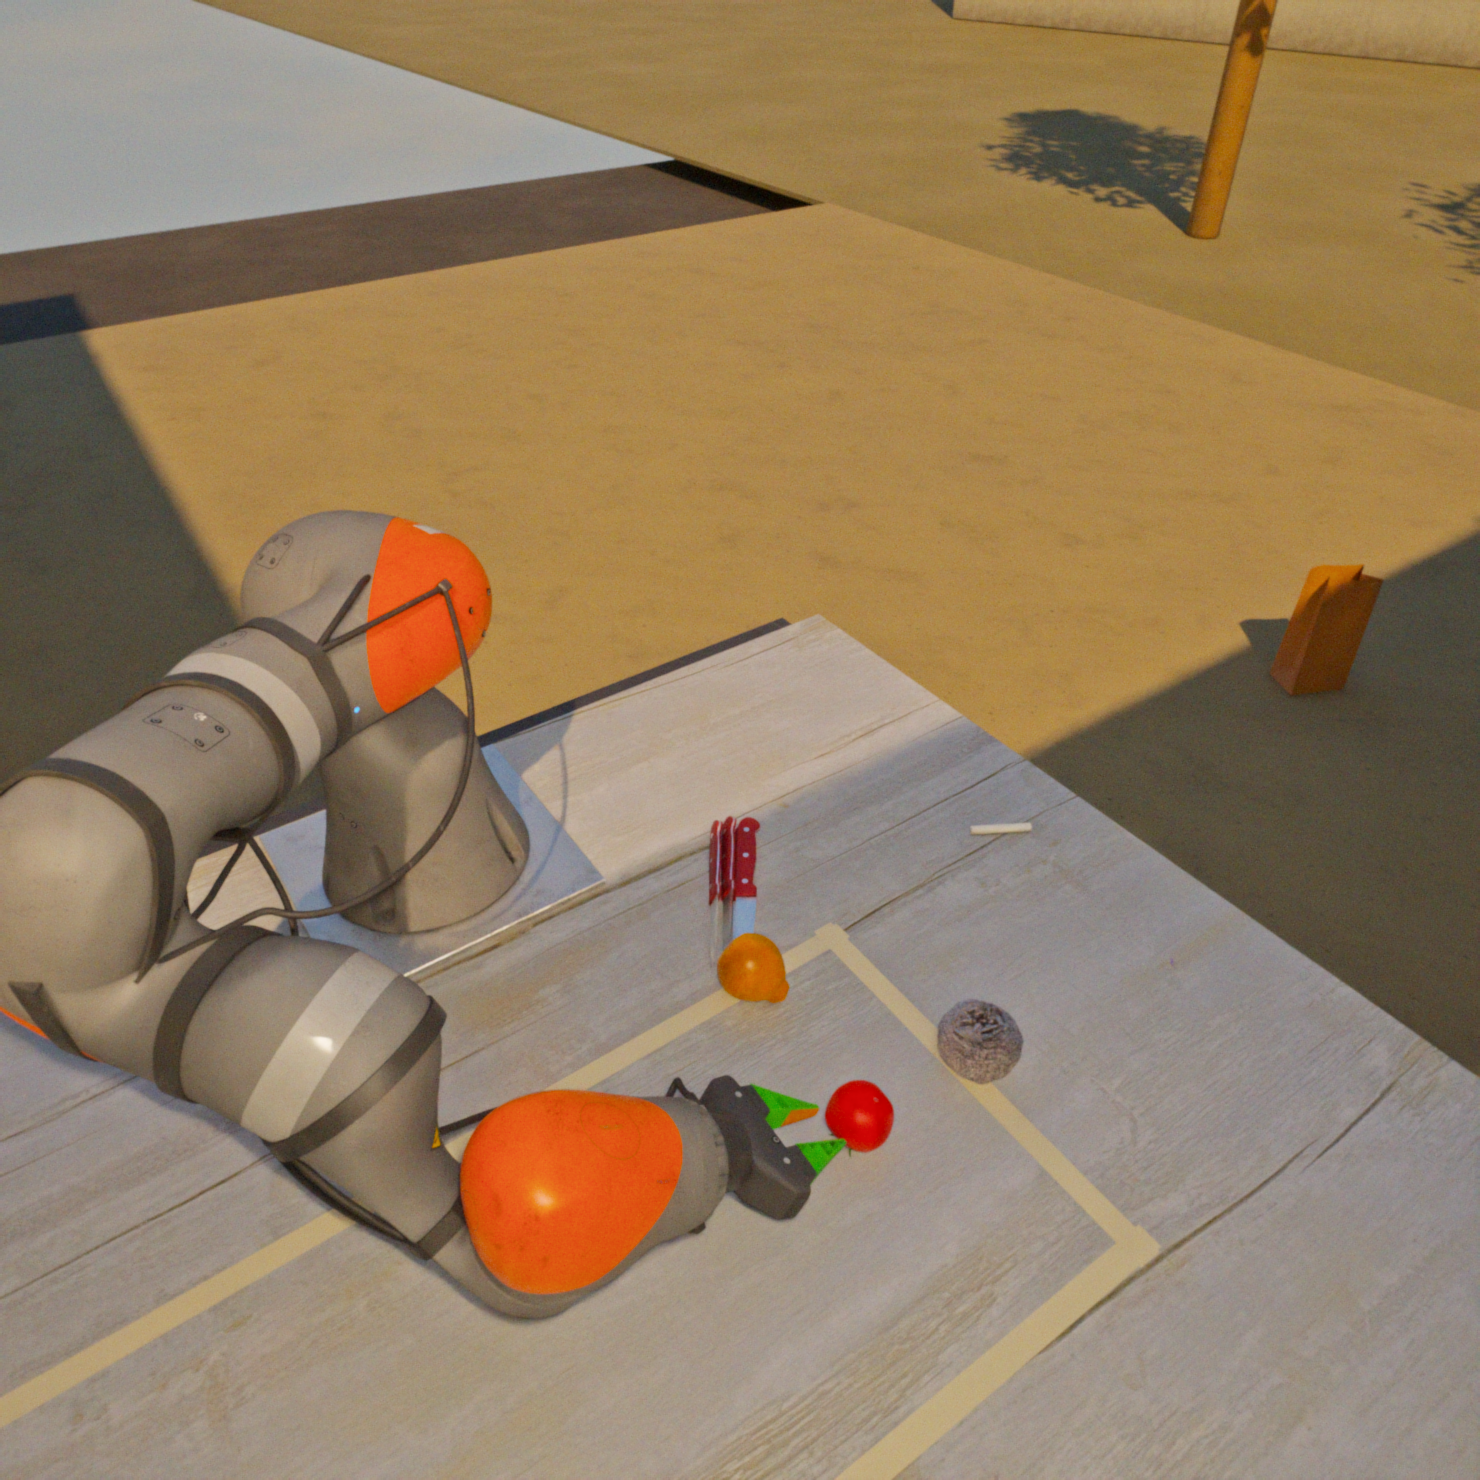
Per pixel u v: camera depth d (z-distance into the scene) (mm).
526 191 8595
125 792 693
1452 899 2372
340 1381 855
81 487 4015
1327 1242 937
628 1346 874
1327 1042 1097
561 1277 706
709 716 1527
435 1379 856
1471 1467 805
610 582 3454
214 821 772
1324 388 4707
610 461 4165
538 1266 695
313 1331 885
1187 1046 1094
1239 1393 845
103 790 683
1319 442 4264
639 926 1223
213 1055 699
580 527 3746
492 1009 1135
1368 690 2977
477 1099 1051
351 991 723
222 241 7471
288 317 5547
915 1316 891
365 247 7329
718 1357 867
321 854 1302
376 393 4726
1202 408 4540
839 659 1635
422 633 981
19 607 3357
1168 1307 896
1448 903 2363
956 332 5306
